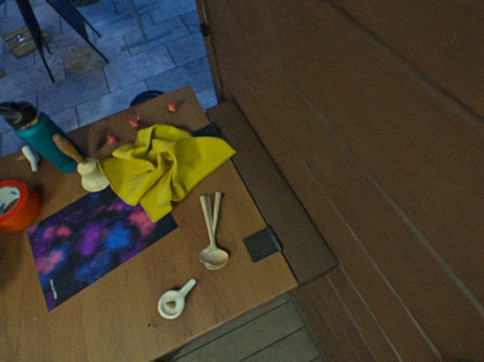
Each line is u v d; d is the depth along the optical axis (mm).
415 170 246
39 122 571
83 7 3043
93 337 502
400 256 324
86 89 2327
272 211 594
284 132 516
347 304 583
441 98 195
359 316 543
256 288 519
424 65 196
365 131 291
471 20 157
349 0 236
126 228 606
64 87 2369
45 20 2979
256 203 608
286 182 626
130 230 602
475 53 162
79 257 582
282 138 540
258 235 568
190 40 2533
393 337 434
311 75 345
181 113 765
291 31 345
